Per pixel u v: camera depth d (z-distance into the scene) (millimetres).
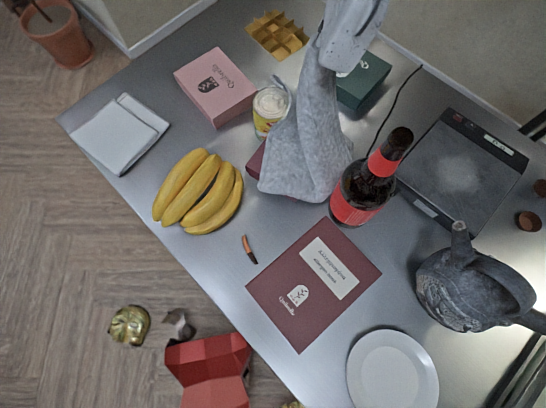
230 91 681
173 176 571
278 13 817
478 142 628
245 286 578
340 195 519
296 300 564
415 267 588
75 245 1551
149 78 761
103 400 1318
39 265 1523
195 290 1458
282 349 548
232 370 1089
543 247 593
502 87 1562
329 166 570
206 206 570
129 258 1520
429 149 615
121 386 1333
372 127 694
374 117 702
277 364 540
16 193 1658
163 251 1526
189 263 604
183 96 739
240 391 1063
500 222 612
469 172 596
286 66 759
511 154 625
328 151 557
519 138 673
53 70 1937
